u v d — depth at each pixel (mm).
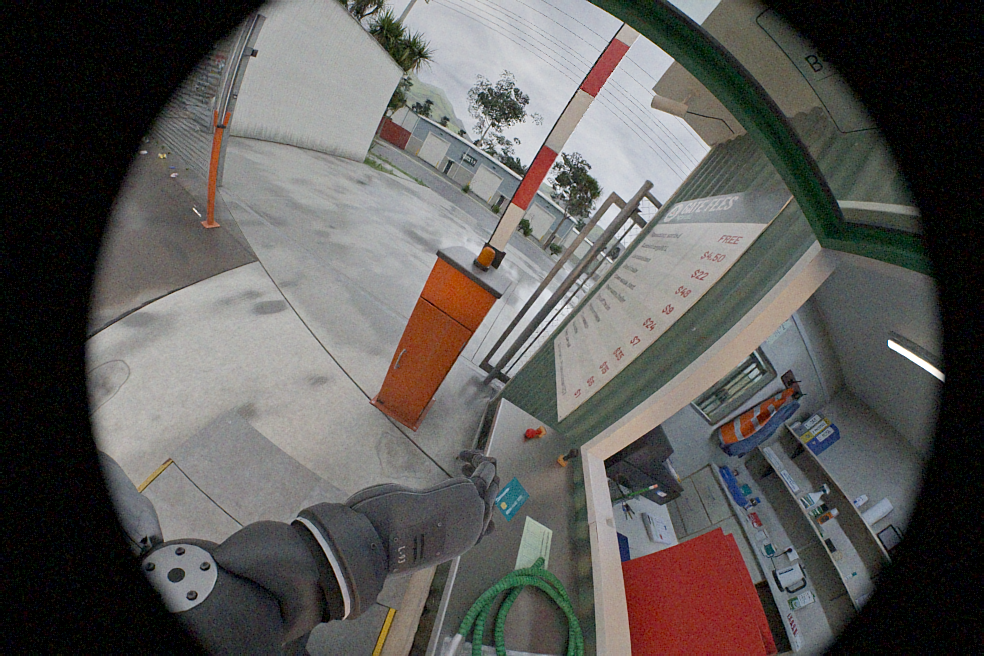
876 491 736
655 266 832
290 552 65
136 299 600
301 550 70
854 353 965
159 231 848
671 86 768
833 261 274
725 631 206
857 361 969
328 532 85
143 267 683
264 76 2097
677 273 678
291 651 65
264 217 1780
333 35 2462
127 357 483
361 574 81
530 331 1844
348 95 4000
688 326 551
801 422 1558
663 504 799
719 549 309
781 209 386
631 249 1201
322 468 942
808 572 884
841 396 1303
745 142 661
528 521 417
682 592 308
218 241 1241
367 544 94
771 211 413
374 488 125
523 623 270
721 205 622
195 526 430
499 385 2305
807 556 962
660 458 678
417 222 4641
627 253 1218
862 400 1101
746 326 379
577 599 339
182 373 693
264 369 1035
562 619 299
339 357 1424
